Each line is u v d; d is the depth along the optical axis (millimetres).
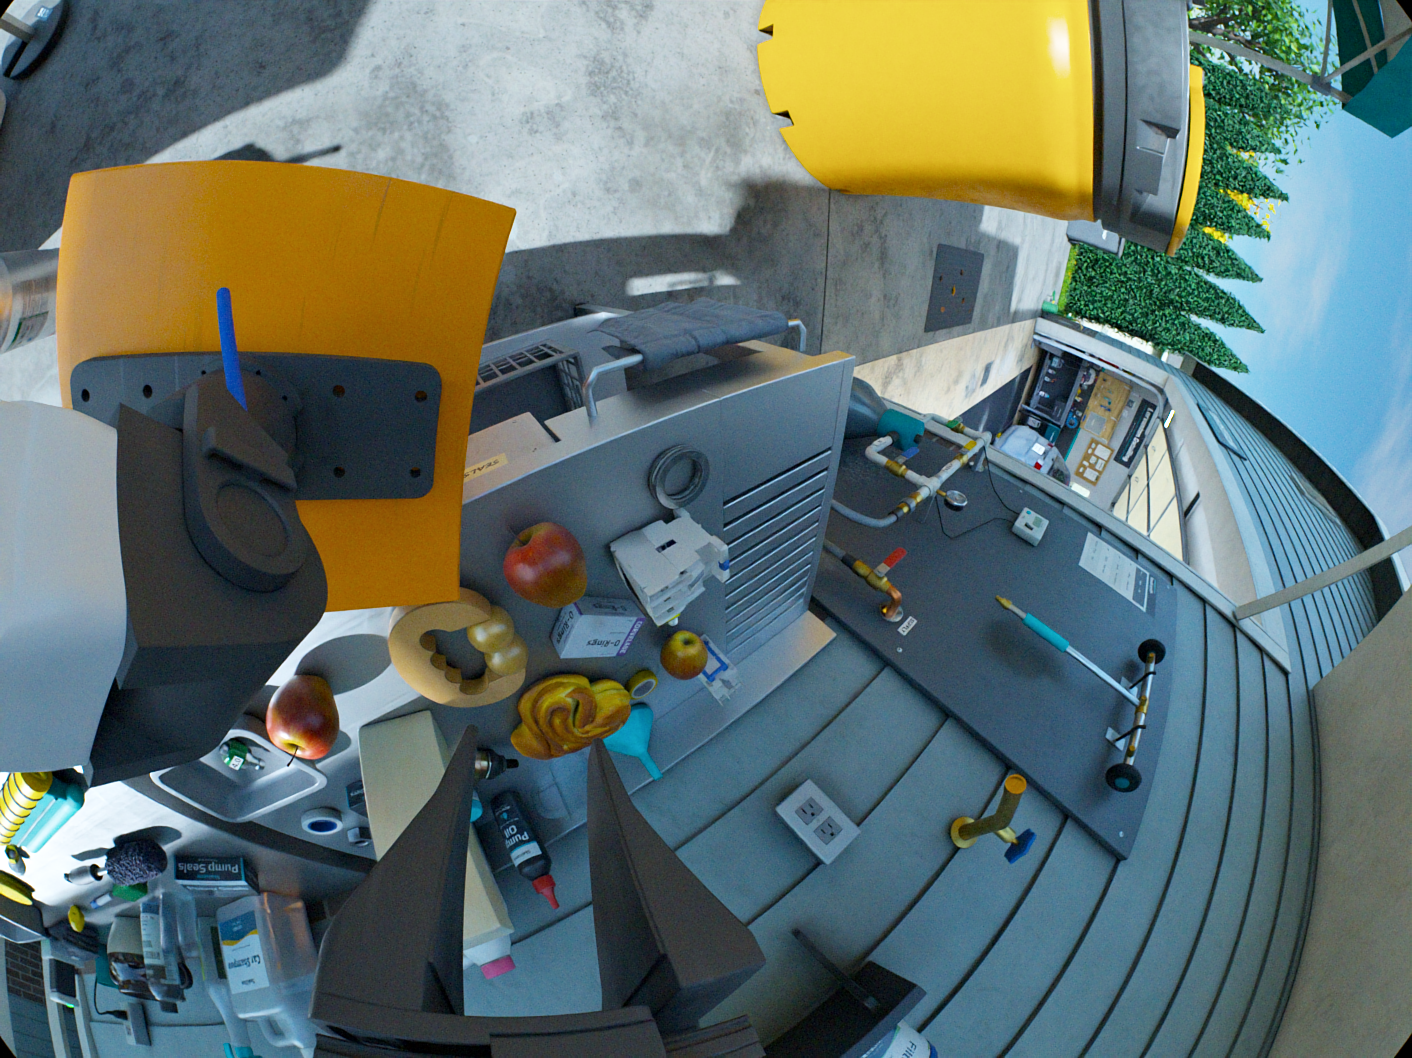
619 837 78
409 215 111
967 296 2320
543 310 902
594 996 295
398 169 491
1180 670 502
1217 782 290
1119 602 659
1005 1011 196
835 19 493
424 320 142
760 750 580
